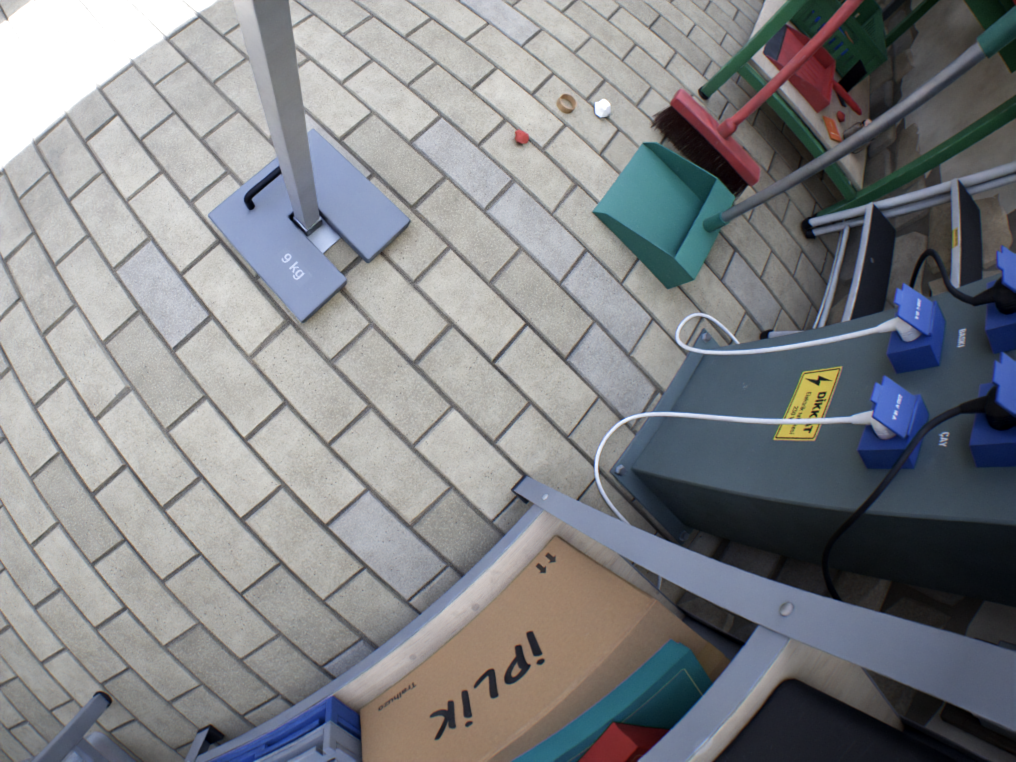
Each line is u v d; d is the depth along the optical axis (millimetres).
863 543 197
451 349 737
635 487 632
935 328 206
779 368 479
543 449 674
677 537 588
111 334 747
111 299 766
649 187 835
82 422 689
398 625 573
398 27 977
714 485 437
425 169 852
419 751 283
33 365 721
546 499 541
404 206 826
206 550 619
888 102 806
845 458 262
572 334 741
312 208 715
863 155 686
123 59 958
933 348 199
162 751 449
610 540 364
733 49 998
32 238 807
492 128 884
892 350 256
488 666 364
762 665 114
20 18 1032
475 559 612
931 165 430
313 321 756
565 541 484
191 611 577
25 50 992
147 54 960
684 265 694
